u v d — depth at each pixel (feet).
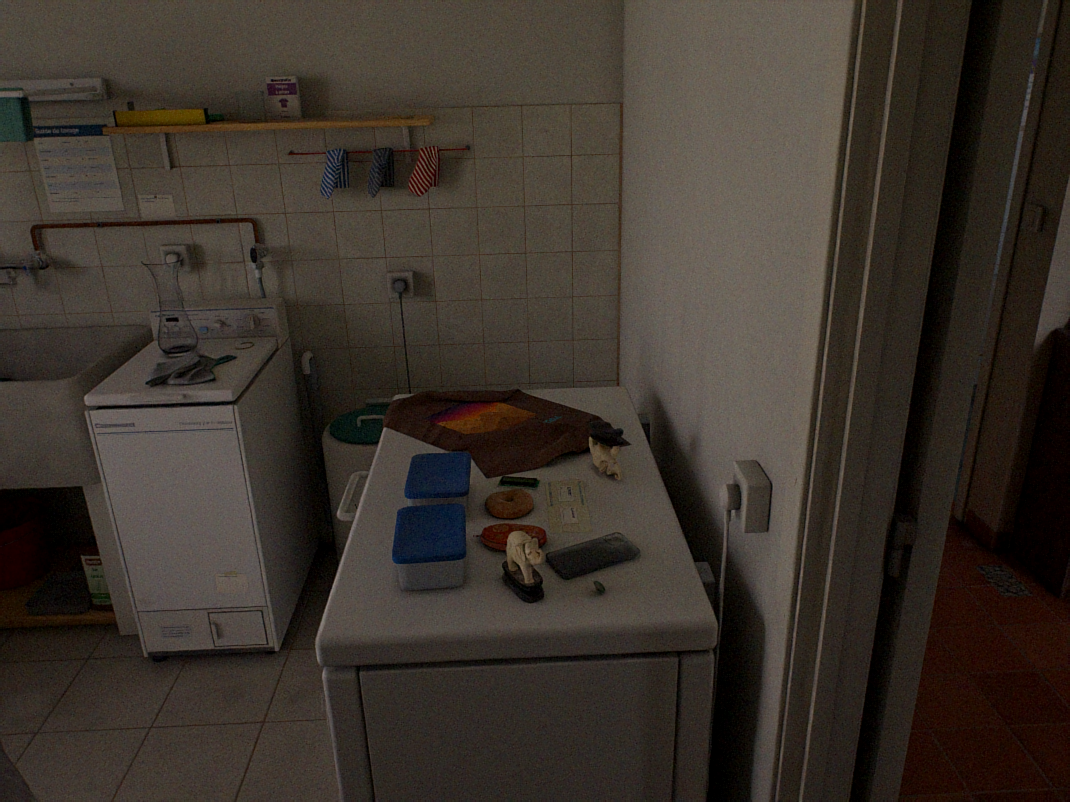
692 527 5.857
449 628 4.122
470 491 5.434
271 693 7.825
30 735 7.402
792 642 3.756
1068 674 7.804
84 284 8.956
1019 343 9.078
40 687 7.978
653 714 4.309
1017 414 9.161
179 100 8.337
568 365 9.510
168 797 6.734
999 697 7.549
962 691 7.631
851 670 3.797
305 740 7.268
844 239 3.059
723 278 4.758
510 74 8.366
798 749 3.960
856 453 3.343
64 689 7.944
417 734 4.298
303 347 9.313
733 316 4.574
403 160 8.611
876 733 4.034
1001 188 3.011
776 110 3.727
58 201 8.621
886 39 2.811
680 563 4.603
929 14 2.787
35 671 8.193
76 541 10.105
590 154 8.661
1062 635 8.324
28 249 8.796
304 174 8.622
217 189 8.644
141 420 7.308
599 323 9.339
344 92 8.369
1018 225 8.989
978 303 3.171
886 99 2.870
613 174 8.742
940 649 8.173
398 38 8.205
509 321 9.290
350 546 4.847
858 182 2.984
